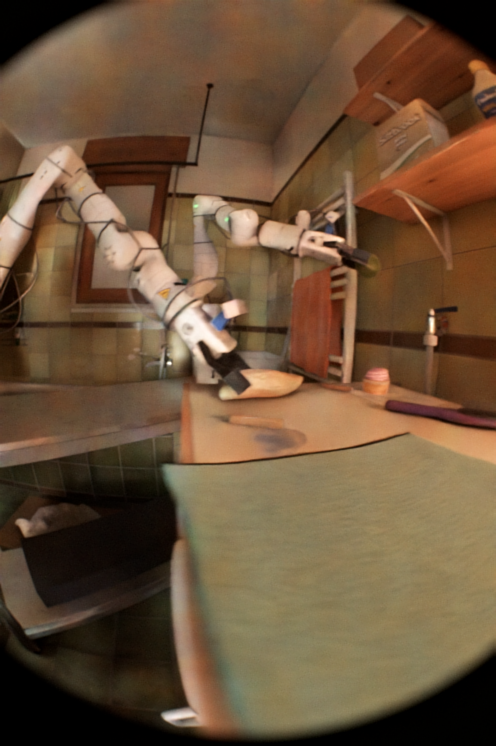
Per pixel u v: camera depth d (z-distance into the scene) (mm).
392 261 760
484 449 248
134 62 897
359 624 75
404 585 93
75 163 428
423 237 617
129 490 1365
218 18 629
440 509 153
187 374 1370
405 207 550
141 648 496
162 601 740
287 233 630
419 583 91
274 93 1312
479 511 136
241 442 302
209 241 930
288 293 1678
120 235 429
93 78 938
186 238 1941
